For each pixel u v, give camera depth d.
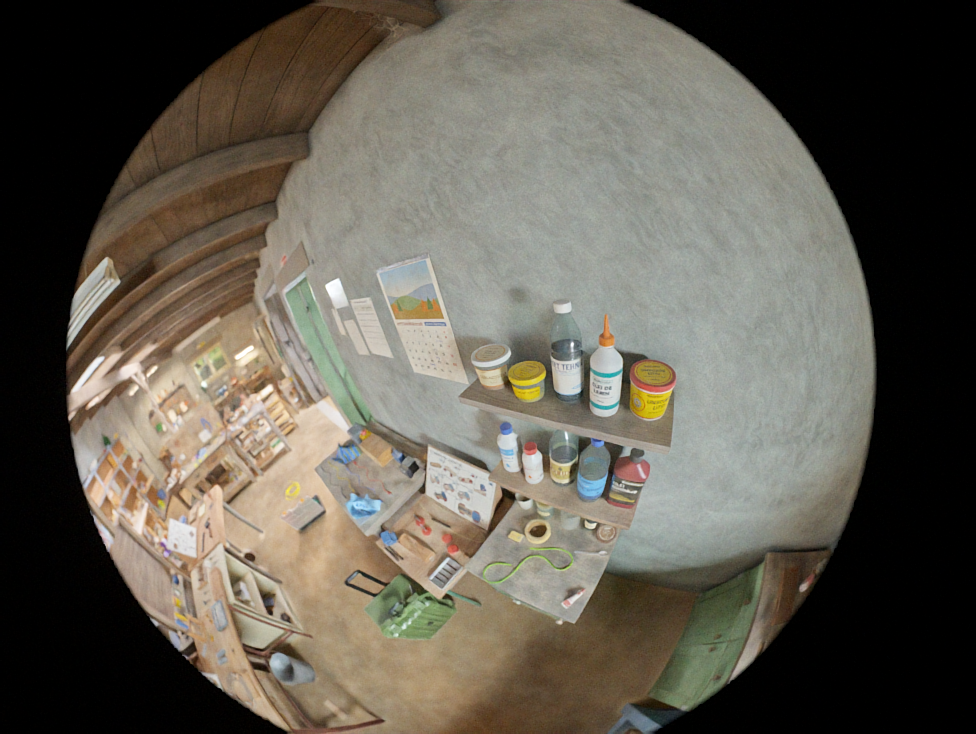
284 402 4.916
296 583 1.363
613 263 0.397
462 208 0.516
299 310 2.114
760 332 0.242
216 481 2.345
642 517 0.696
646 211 0.299
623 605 0.895
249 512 2.157
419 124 0.409
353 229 0.794
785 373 0.215
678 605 0.687
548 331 0.578
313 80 0.281
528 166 0.372
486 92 0.287
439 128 0.397
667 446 0.341
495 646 0.900
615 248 0.378
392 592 0.979
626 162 0.264
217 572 0.670
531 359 0.657
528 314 0.586
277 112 0.349
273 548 1.697
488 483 1.029
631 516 0.540
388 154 0.512
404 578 1.058
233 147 0.364
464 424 1.064
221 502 1.399
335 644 0.884
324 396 4.467
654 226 0.306
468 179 0.459
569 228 0.410
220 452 2.237
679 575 0.714
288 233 1.206
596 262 0.418
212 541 0.912
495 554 0.849
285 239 1.288
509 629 0.998
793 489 0.211
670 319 0.376
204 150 0.248
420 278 0.732
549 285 0.510
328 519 2.050
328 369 2.476
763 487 0.307
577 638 0.812
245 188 0.735
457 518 1.143
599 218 0.363
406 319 0.894
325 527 1.961
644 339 0.435
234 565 0.953
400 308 0.880
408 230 0.651
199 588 0.483
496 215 0.482
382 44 0.217
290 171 0.826
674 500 0.564
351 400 2.866
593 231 0.385
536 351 0.633
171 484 1.548
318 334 2.429
